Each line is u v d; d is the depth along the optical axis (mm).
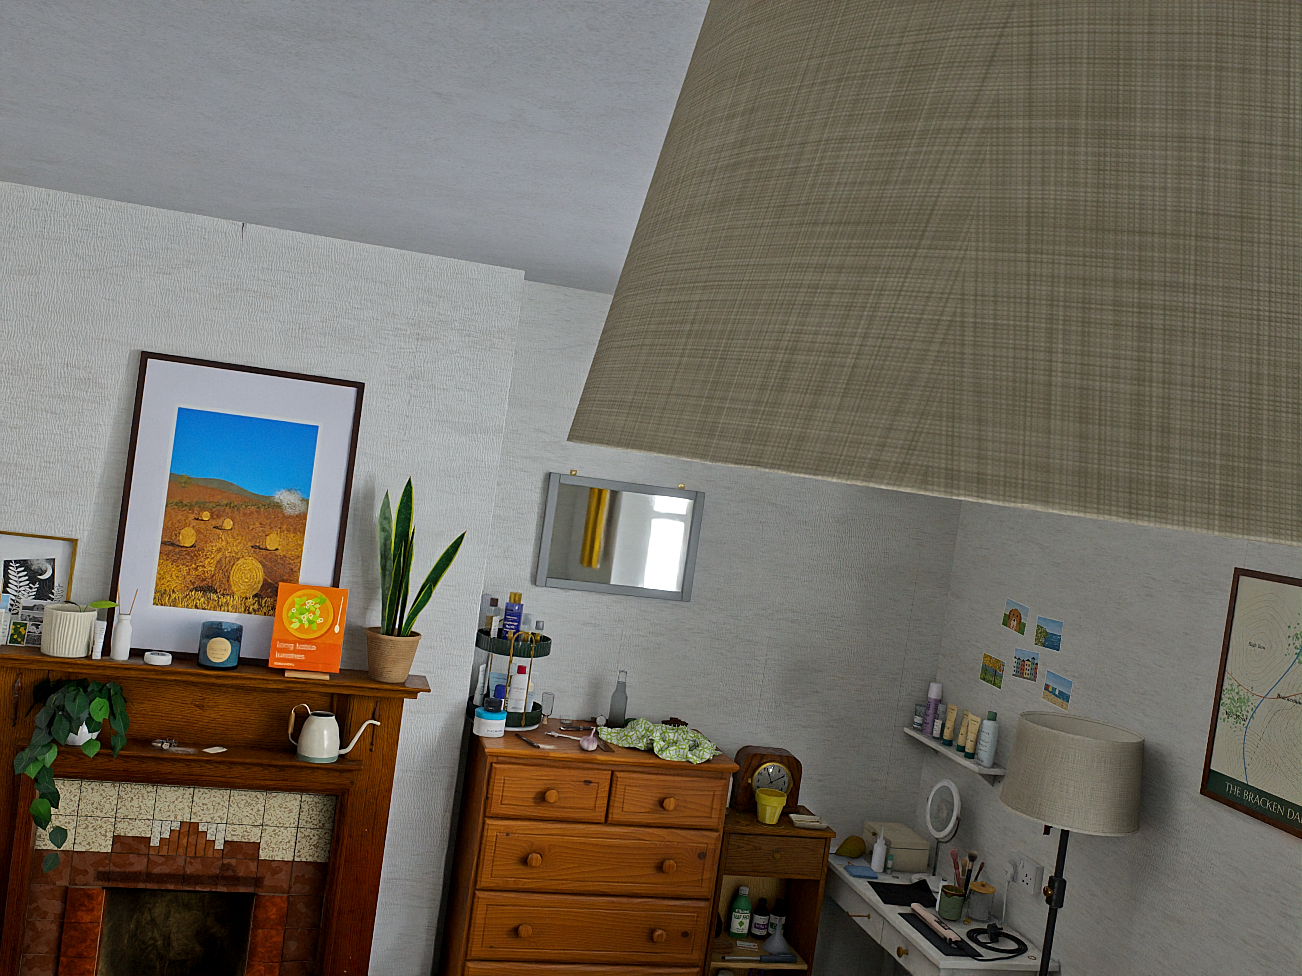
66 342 3544
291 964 3815
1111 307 285
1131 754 3227
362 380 3754
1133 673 3504
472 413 3843
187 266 3609
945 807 4171
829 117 334
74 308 3542
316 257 3696
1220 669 3143
